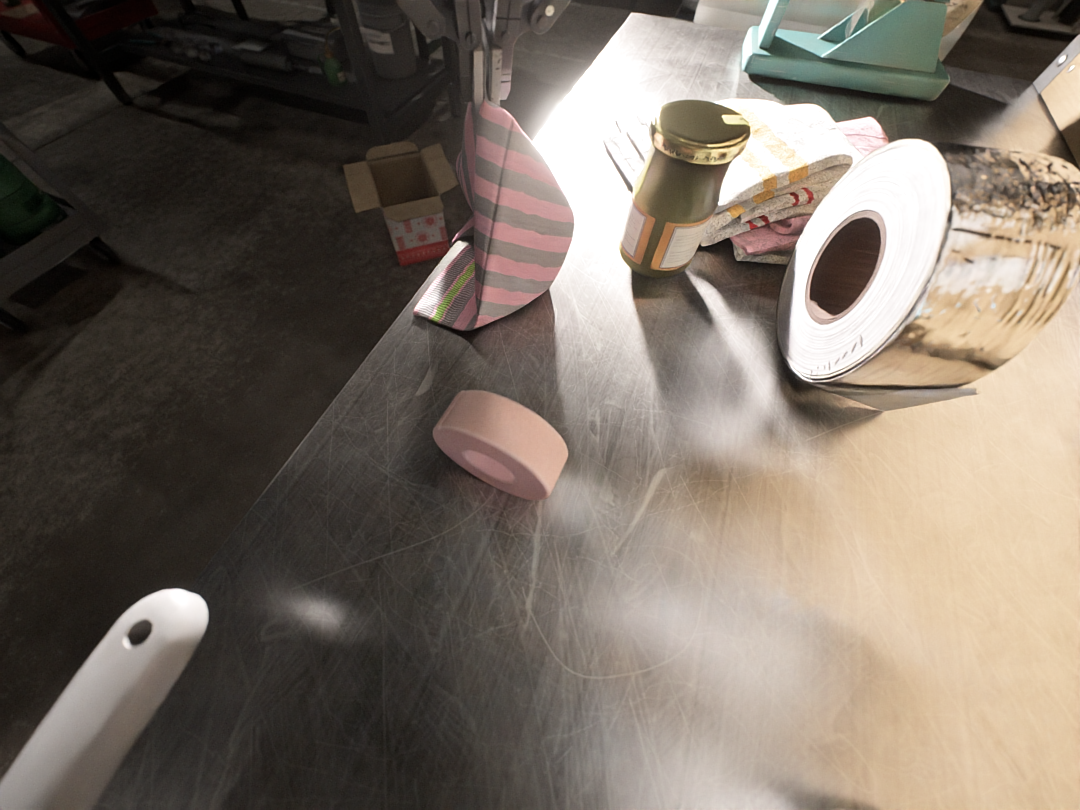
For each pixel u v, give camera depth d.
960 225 0.170
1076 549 0.223
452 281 0.317
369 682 0.187
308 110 2.113
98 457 1.120
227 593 0.204
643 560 0.216
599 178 0.396
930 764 0.175
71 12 2.208
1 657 0.882
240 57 1.854
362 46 1.400
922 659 0.195
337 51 1.870
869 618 0.204
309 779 0.169
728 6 0.686
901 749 0.178
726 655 0.195
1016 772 0.175
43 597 0.943
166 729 0.177
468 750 0.175
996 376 0.282
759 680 0.190
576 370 0.278
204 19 2.153
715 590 0.209
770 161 0.326
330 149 1.928
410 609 0.202
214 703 0.182
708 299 0.315
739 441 0.253
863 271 0.261
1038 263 0.169
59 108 2.077
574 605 0.204
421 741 0.176
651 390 0.271
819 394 0.272
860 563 0.217
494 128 0.235
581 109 0.465
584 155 0.416
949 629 0.202
